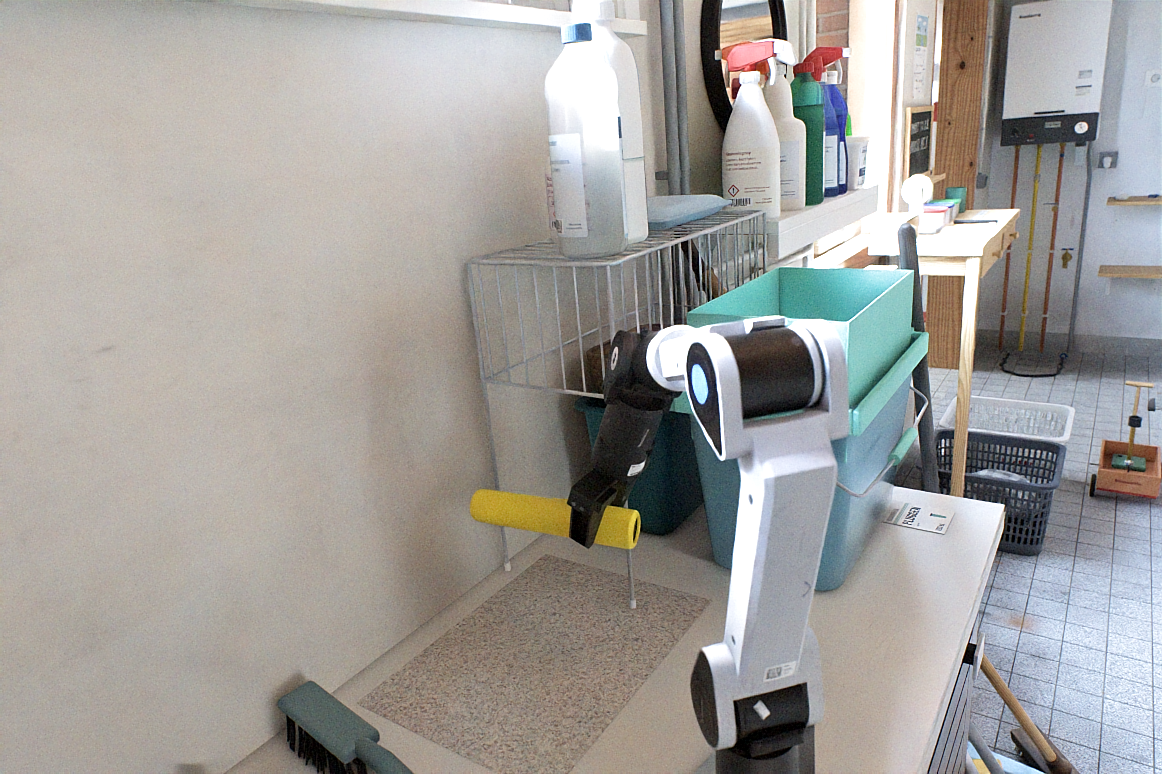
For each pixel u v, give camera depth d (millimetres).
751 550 535
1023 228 4630
